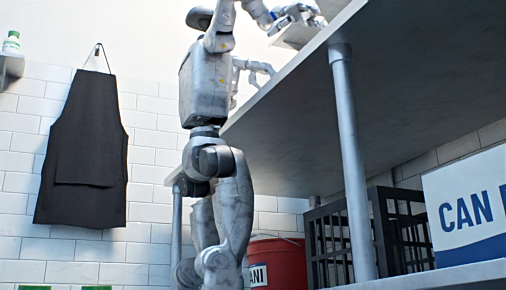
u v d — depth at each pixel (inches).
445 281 31.92
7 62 89.55
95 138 93.05
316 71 53.88
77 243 87.14
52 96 95.61
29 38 98.42
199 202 63.54
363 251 40.91
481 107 63.10
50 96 95.47
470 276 30.29
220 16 60.35
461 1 43.10
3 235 83.42
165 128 101.61
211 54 64.11
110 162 92.43
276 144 73.72
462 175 42.17
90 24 104.51
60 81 97.34
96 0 107.25
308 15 58.31
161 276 90.15
